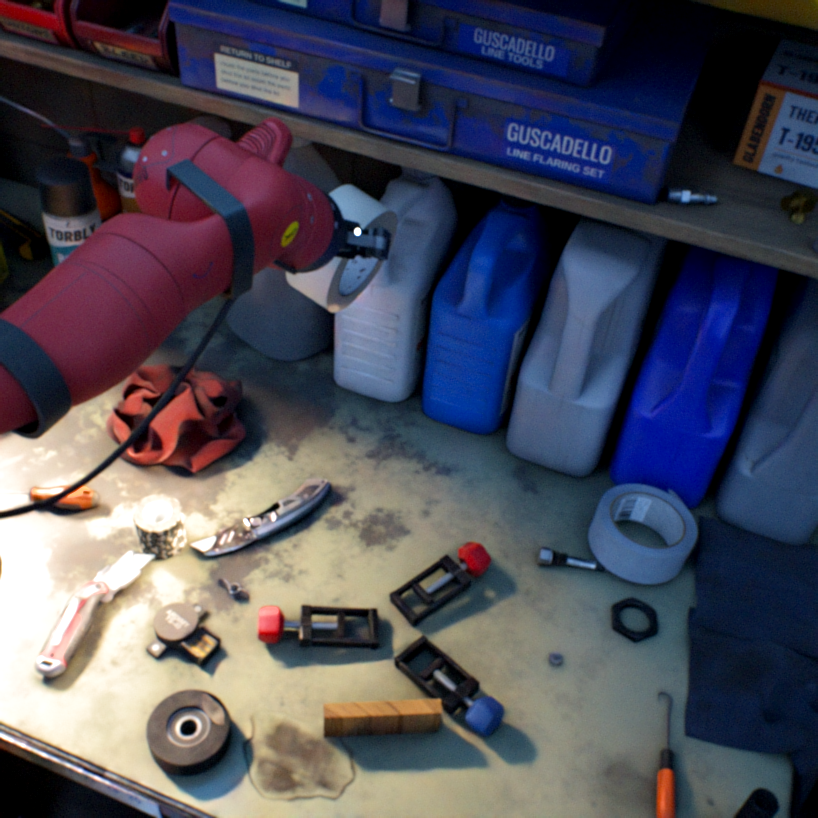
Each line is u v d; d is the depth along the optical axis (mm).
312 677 980
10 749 935
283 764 915
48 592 1027
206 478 1150
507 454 1211
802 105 870
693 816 909
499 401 1190
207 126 1242
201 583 1048
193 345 1309
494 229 1089
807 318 1036
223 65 930
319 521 1118
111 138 1350
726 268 1015
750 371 1090
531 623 1043
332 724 918
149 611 1020
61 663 953
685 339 1075
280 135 773
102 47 973
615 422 1263
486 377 1154
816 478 1062
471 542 1074
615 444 1236
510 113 860
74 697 948
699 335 999
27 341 498
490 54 857
